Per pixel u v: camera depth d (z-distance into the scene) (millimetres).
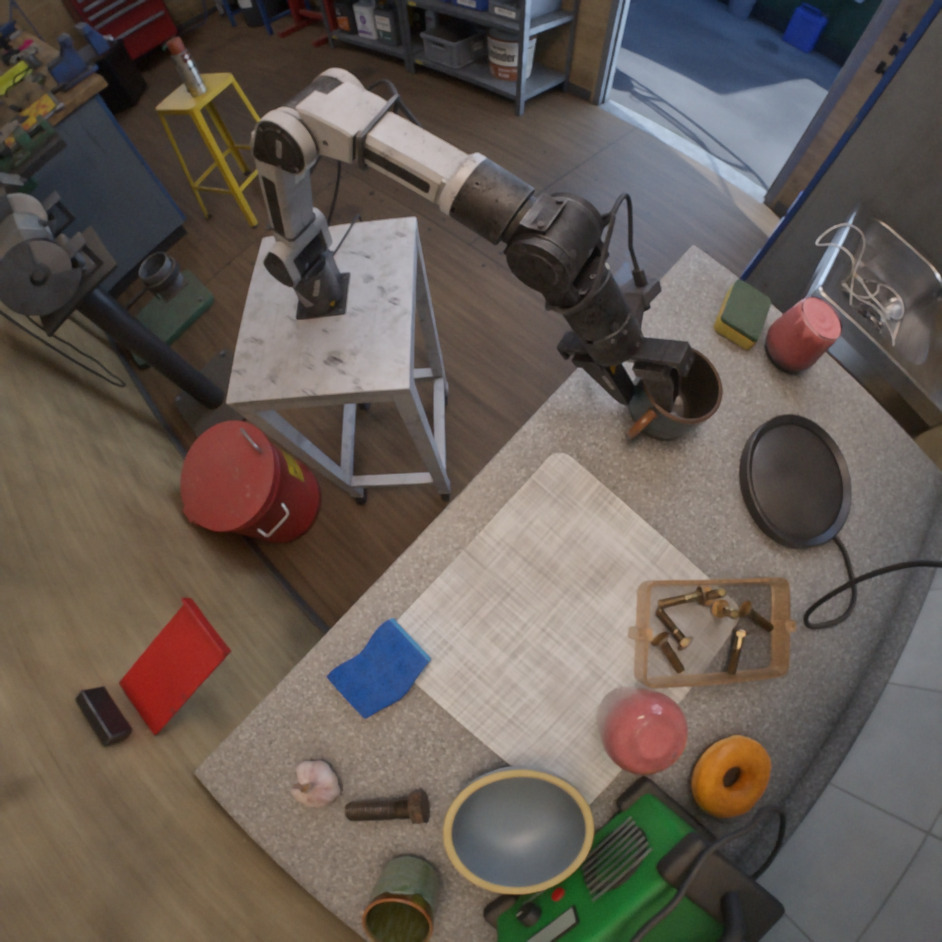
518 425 1496
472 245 1726
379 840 396
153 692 434
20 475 532
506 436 1485
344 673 430
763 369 562
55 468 646
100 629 481
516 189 302
